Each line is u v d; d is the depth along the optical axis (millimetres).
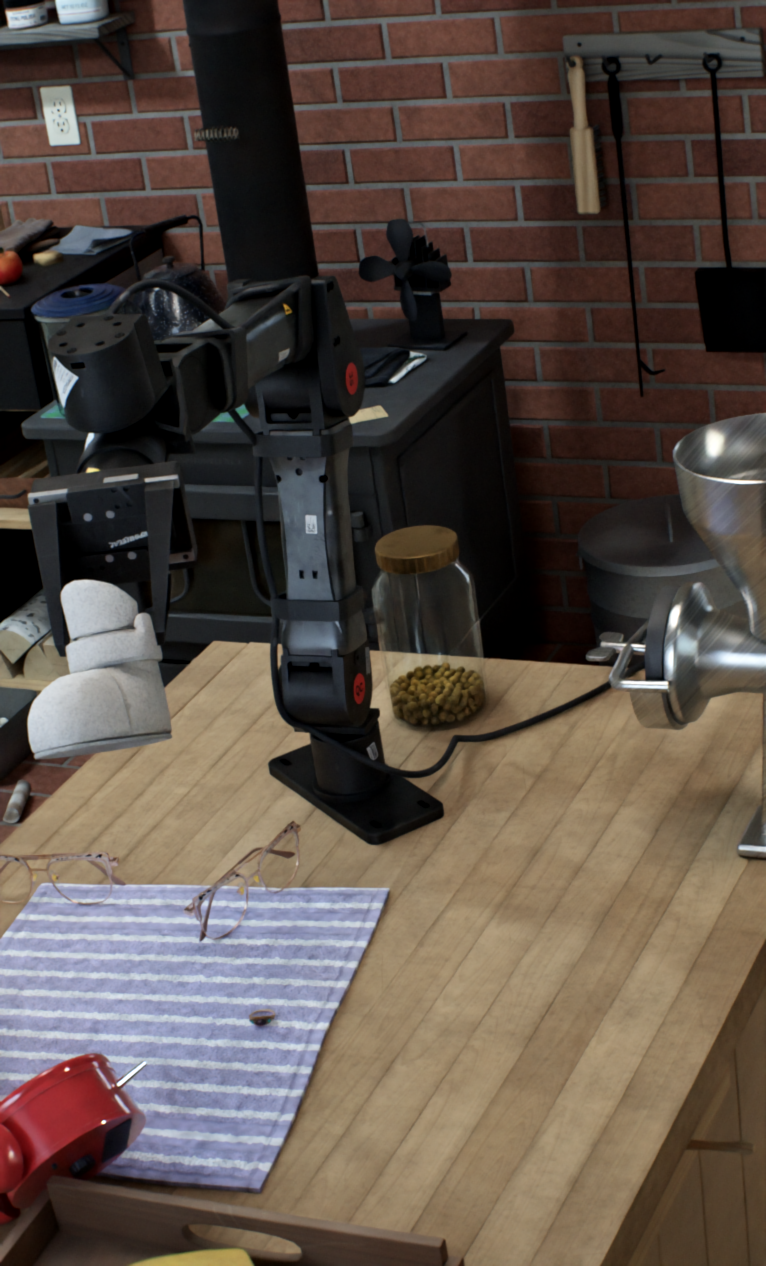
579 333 4026
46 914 1873
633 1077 1576
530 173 3925
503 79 3866
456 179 3988
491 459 3908
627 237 3838
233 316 1739
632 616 3826
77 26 4006
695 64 3698
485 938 1764
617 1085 1570
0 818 3994
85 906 1877
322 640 1897
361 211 4088
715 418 3998
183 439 1605
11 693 4247
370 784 1972
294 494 1877
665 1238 1735
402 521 3590
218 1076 1635
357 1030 1673
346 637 1898
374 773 1972
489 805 1953
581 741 2035
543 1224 1446
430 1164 1518
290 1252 1453
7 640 4283
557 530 4227
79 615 1432
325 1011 1694
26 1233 1450
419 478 3639
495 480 3930
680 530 3886
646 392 4025
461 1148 1530
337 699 1906
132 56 4129
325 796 1975
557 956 1728
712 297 3850
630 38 3722
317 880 1877
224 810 2006
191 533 1514
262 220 3682
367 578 3617
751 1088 1937
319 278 1807
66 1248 1472
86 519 1481
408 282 3751
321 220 4128
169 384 1577
